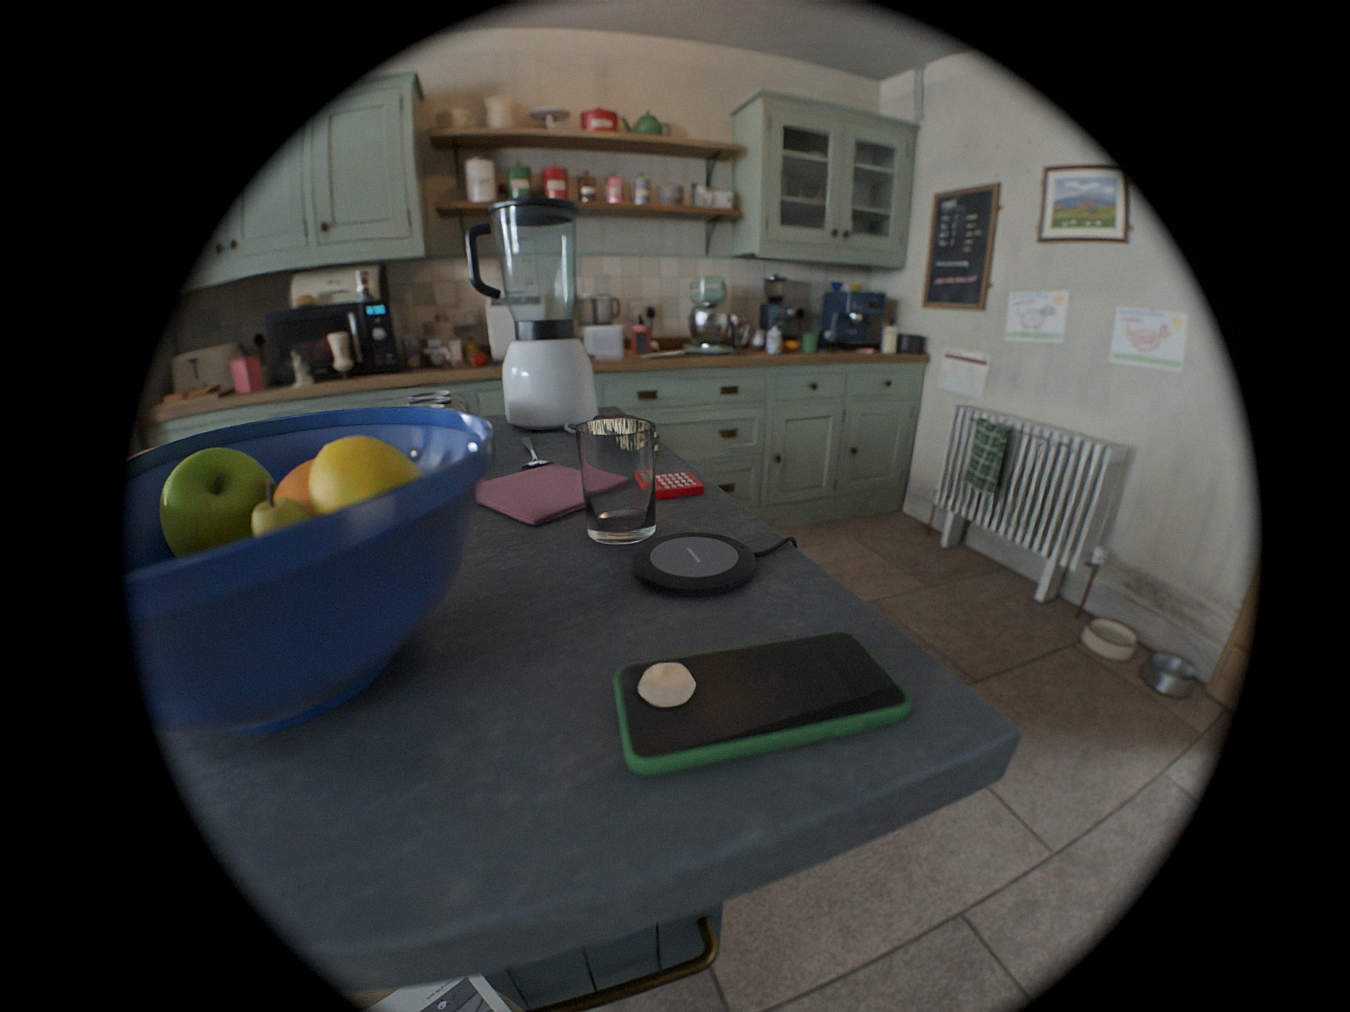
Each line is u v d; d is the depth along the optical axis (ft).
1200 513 4.878
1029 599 6.764
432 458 1.130
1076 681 5.164
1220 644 4.733
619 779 0.718
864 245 8.174
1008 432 6.533
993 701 4.962
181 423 5.167
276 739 0.753
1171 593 5.325
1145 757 4.101
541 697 0.874
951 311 7.896
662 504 1.746
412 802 0.668
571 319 2.767
